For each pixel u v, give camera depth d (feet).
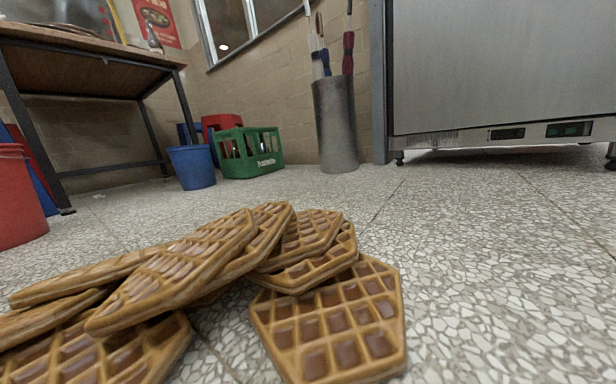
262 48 4.601
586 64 1.580
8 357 0.587
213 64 6.115
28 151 3.420
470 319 0.632
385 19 2.621
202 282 0.576
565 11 1.587
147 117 5.400
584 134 1.800
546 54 1.709
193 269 0.622
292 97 4.471
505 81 1.921
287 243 0.871
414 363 0.534
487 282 0.761
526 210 1.264
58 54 2.914
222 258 0.630
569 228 1.032
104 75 3.783
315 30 3.715
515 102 1.908
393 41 2.557
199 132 6.233
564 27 1.610
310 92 4.148
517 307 0.655
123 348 0.585
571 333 0.565
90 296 0.757
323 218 1.076
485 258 0.886
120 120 5.241
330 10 3.457
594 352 0.514
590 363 0.494
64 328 0.686
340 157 3.075
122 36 5.168
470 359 0.532
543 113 1.802
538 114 1.824
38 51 2.774
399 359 0.500
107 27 4.978
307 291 0.744
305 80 4.141
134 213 2.393
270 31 4.293
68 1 4.473
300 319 0.640
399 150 3.094
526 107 1.866
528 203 1.353
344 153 3.064
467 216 1.273
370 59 3.087
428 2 2.201
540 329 0.584
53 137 4.415
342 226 1.057
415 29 2.348
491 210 1.316
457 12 2.049
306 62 4.011
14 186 1.825
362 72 3.414
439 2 2.133
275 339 0.600
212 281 0.629
